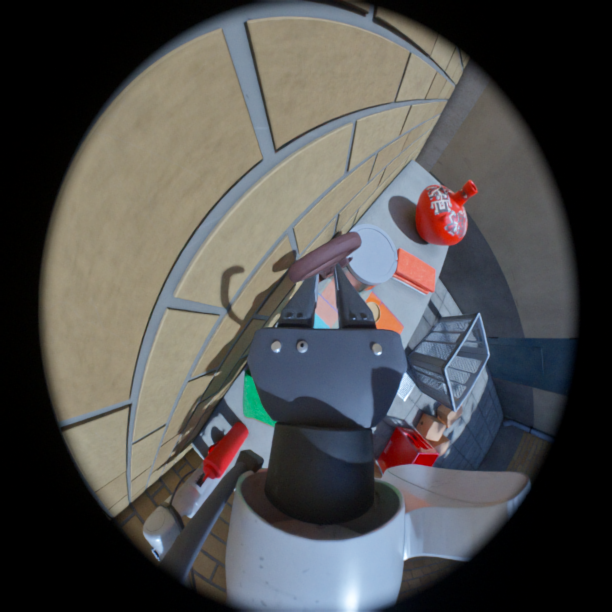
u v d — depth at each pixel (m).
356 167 0.152
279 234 0.130
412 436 0.804
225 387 0.309
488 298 0.587
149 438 0.085
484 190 0.276
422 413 0.883
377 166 0.196
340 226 0.279
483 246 0.459
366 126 0.091
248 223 0.088
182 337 0.092
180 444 0.218
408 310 0.338
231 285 0.116
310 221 0.165
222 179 0.051
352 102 0.057
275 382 0.057
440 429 0.710
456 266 0.755
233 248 0.091
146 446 0.081
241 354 0.270
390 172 0.292
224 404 0.336
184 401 0.145
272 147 0.060
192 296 0.081
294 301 0.101
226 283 0.108
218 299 0.111
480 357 0.587
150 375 0.069
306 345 0.067
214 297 0.104
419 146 0.352
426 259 0.350
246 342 0.253
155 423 0.092
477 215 0.395
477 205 0.362
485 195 0.286
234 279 0.115
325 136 0.075
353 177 0.165
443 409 0.807
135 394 0.057
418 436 0.797
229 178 0.054
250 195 0.072
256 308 0.201
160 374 0.080
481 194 0.304
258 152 0.055
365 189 0.239
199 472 0.226
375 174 0.219
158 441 0.109
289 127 0.053
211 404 0.285
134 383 0.054
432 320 0.970
